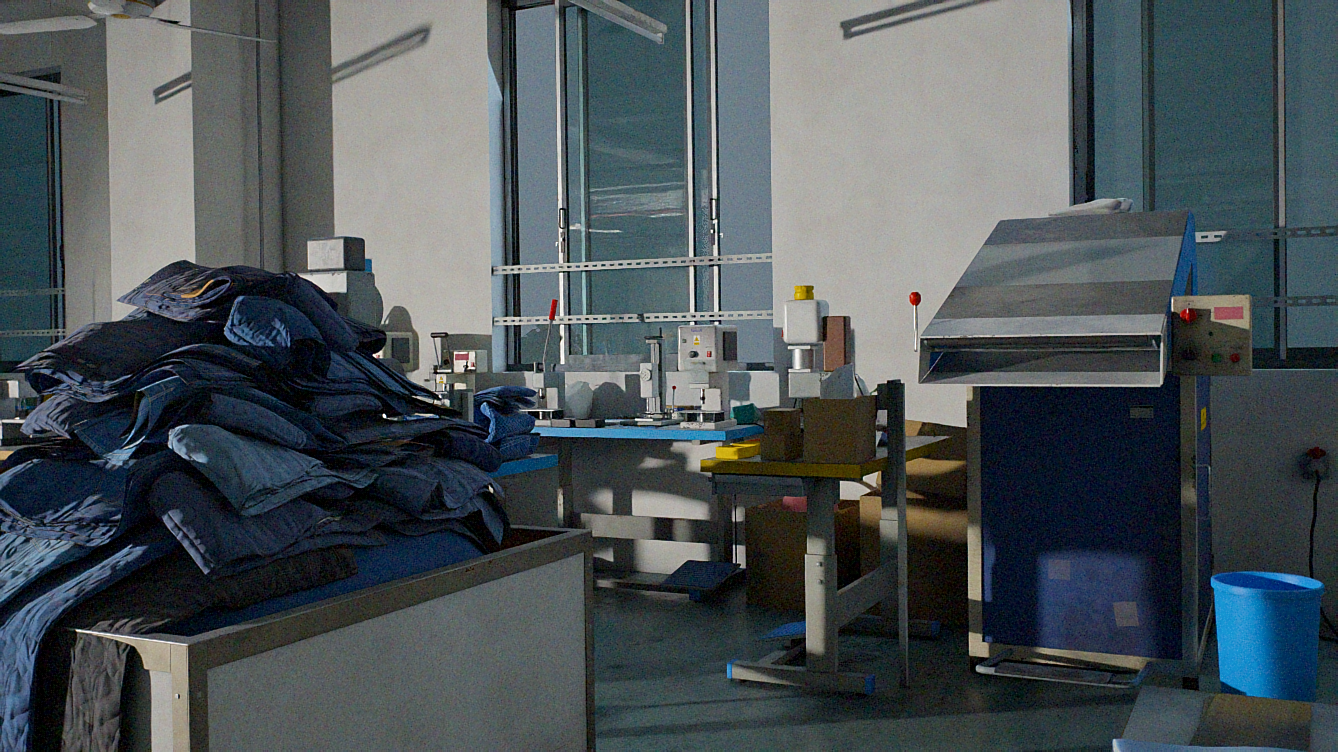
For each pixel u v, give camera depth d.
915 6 5.475
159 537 2.025
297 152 7.088
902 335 5.531
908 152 5.503
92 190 7.854
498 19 6.587
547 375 5.838
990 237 4.319
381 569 2.312
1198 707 2.283
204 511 1.971
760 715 3.753
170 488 1.974
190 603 1.922
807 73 5.706
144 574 2.012
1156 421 3.922
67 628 1.870
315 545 2.172
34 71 8.134
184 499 1.968
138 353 2.227
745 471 3.928
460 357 6.376
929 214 5.466
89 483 2.154
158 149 6.674
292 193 7.111
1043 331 3.373
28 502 2.114
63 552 2.032
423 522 2.499
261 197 6.877
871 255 5.588
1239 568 4.938
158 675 1.789
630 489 6.164
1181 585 3.899
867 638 4.703
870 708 3.808
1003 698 3.894
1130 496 3.961
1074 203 5.322
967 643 4.604
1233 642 3.551
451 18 6.591
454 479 2.580
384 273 6.825
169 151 6.637
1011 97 5.298
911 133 5.495
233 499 1.982
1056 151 5.220
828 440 3.818
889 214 5.547
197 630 1.997
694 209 6.147
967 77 5.380
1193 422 3.866
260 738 1.884
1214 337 3.321
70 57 7.920
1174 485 3.902
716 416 5.452
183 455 1.991
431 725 2.262
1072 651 4.043
